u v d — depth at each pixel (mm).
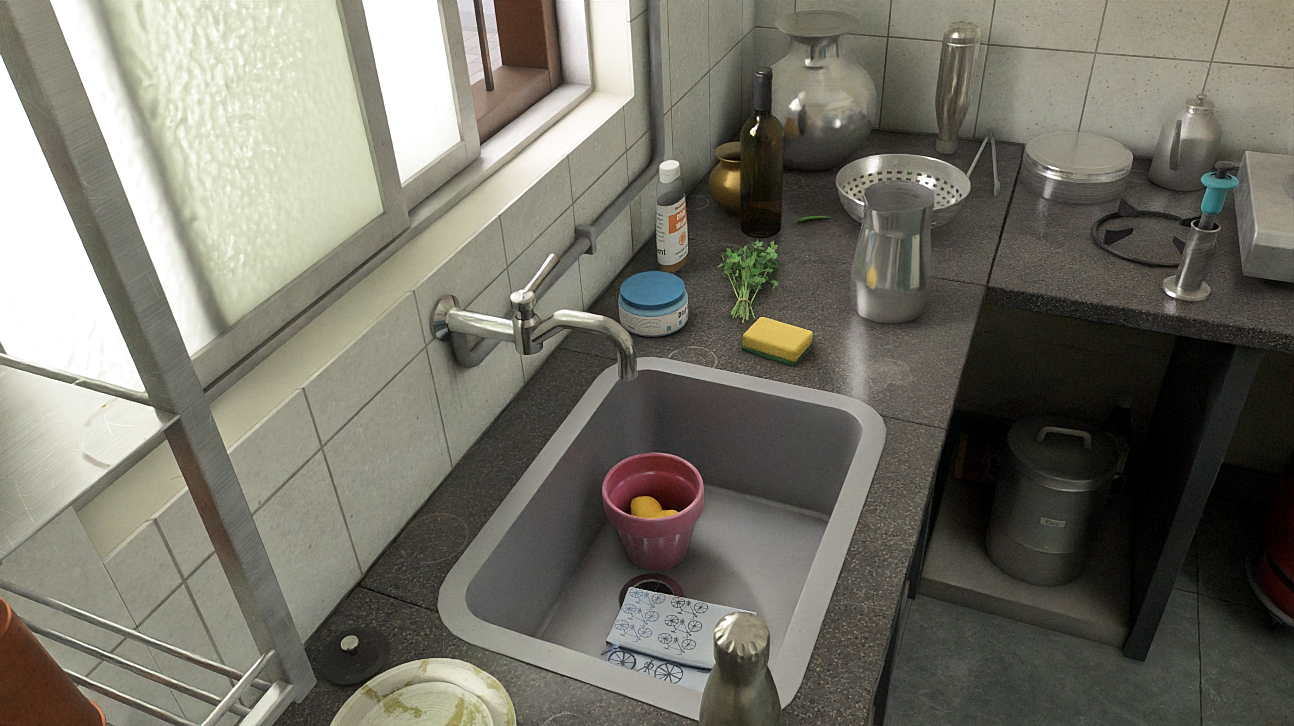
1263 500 2289
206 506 509
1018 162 1990
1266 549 2029
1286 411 2161
